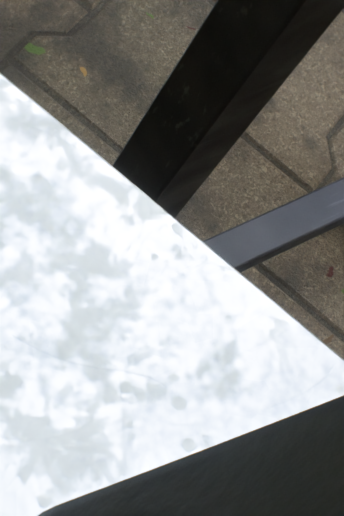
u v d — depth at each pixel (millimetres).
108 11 1348
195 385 305
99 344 302
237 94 640
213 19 625
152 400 301
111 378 300
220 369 308
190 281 313
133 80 1329
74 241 309
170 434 299
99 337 302
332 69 1400
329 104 1384
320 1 570
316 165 1354
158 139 721
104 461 293
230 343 311
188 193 780
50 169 313
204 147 701
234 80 631
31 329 299
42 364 296
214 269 316
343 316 1304
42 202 310
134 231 314
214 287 315
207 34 635
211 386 306
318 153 1360
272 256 1180
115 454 294
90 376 299
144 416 299
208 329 310
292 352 314
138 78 1332
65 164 315
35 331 299
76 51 1323
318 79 1391
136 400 300
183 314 310
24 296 301
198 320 311
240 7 602
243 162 1331
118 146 1301
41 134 316
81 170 315
